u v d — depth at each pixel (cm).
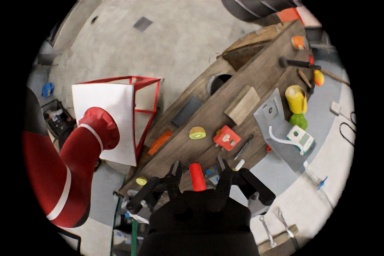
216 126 38.8
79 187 9.1
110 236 56.4
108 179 138.3
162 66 99.2
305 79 28.3
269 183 43.9
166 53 92.3
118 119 31.7
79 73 74.1
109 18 48.5
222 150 45.8
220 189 7.5
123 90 27.4
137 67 94.5
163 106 122.4
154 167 45.7
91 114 27.3
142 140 59.4
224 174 10.1
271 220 26.4
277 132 44.3
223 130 38.2
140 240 43.7
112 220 83.8
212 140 41.9
